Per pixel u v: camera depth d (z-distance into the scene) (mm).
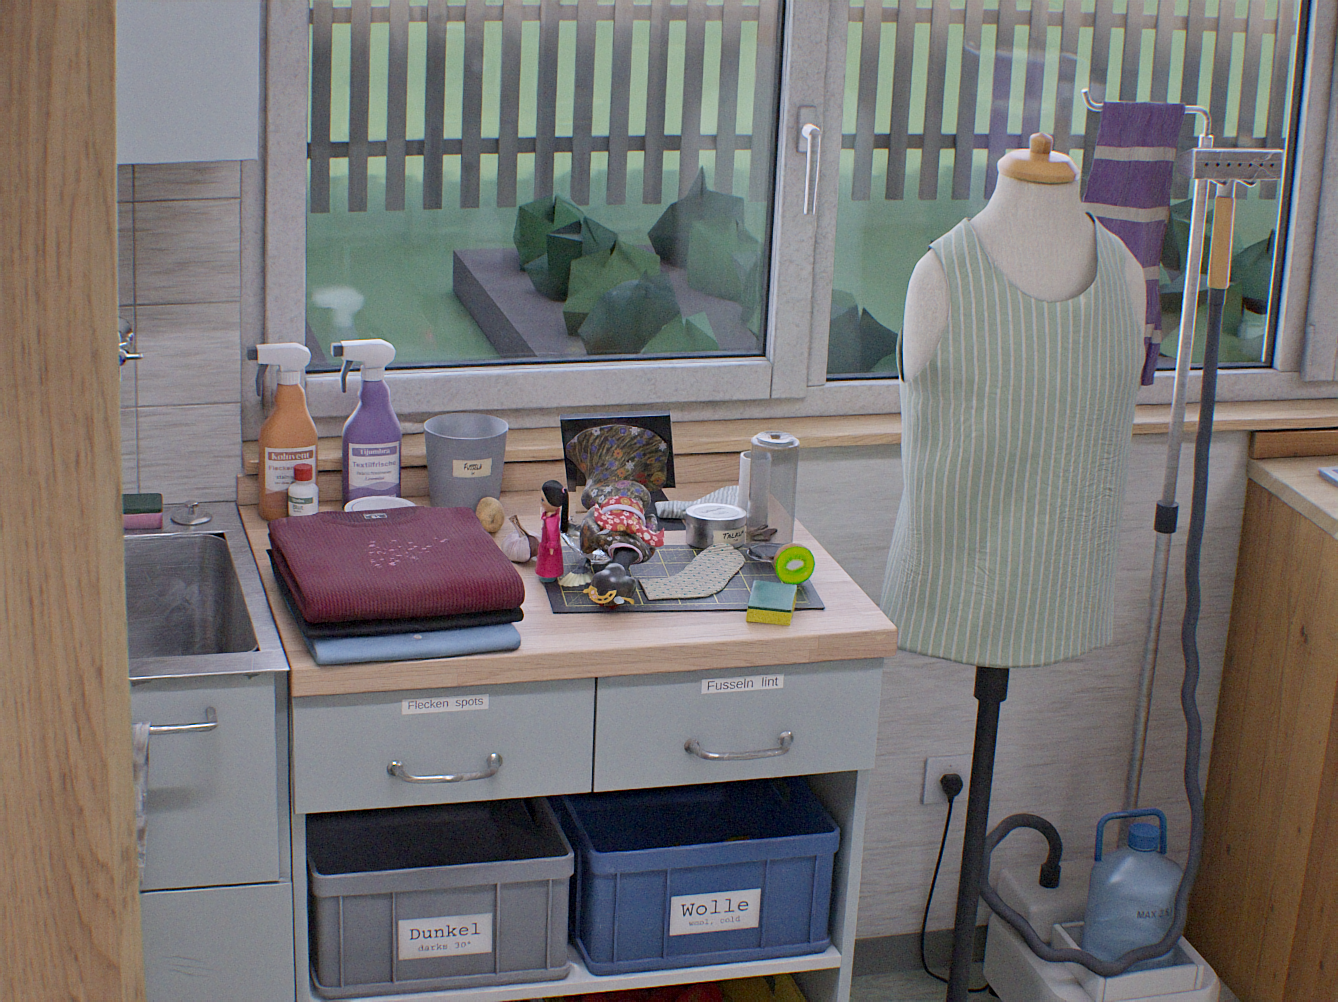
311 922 3286
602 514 3284
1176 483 3827
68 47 1306
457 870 3233
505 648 3109
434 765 3143
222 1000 3180
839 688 3262
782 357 3771
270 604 3228
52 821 1462
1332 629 3778
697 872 3339
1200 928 4253
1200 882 4248
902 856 4109
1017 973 3951
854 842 3377
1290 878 3936
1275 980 3993
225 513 3535
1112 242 3259
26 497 1388
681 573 3374
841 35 3637
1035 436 3235
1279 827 3967
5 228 1331
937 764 4052
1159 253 3694
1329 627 3786
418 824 3745
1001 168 3216
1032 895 3974
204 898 3122
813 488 3825
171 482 3545
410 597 3058
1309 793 3868
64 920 1487
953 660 3350
